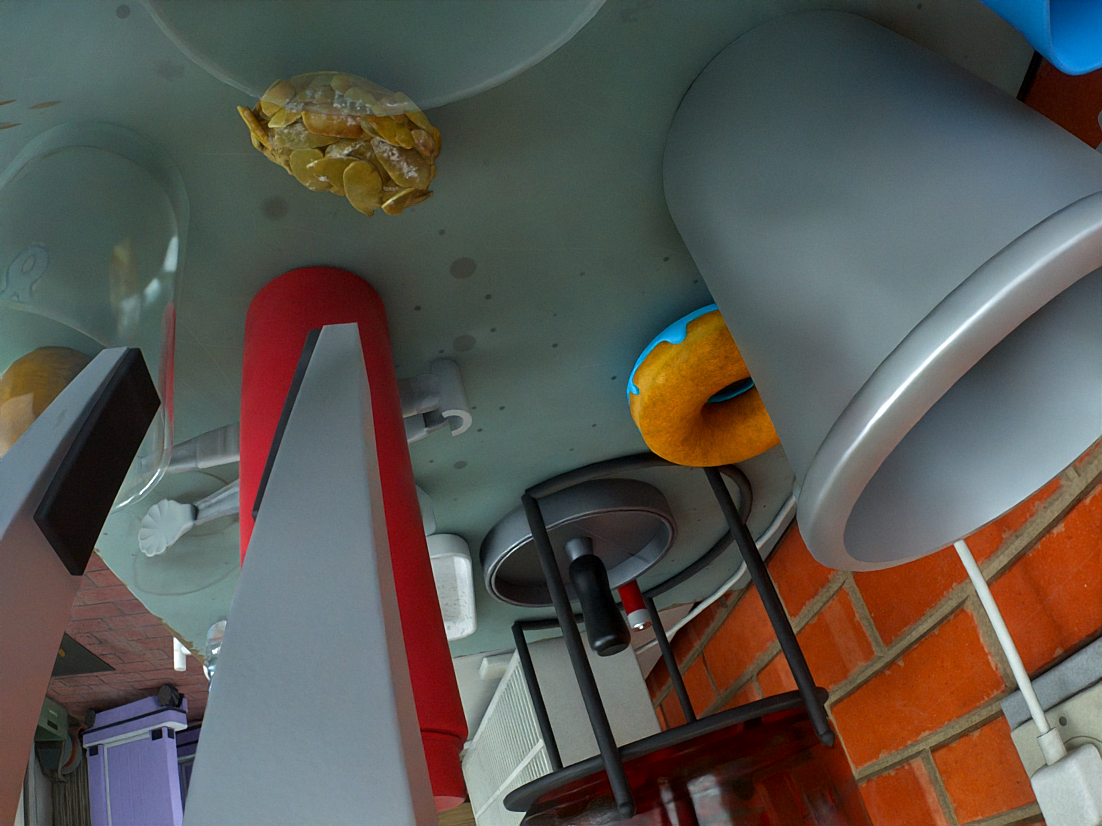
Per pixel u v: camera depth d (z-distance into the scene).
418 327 0.260
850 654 0.450
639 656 0.743
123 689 2.498
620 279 0.268
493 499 0.368
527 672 0.481
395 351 0.267
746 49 0.186
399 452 0.193
